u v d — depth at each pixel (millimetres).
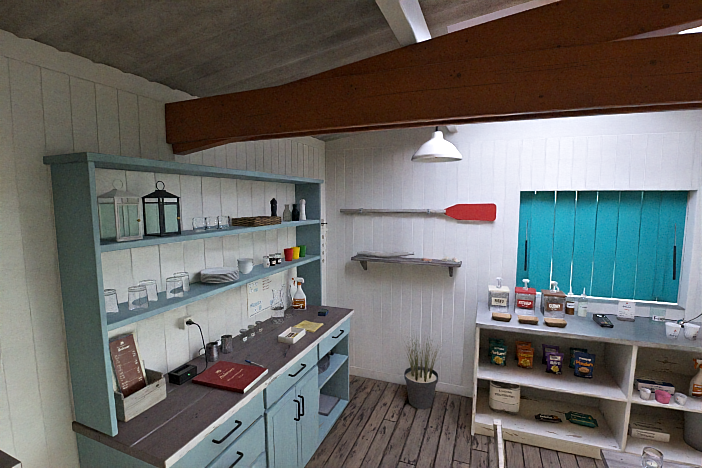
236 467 1552
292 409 2001
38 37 1215
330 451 2470
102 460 1322
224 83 1783
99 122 1430
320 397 2941
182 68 1558
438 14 1442
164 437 1284
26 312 1214
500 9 1412
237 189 2238
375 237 3341
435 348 3232
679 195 2558
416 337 3290
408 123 1384
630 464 1334
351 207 3402
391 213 3260
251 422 1648
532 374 2578
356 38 1506
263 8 1216
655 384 2277
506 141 2840
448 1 1332
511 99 1150
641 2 1016
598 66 1051
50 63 1250
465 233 3031
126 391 1446
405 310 3303
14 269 1177
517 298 2698
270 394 1792
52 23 1131
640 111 1105
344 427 2739
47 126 1254
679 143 2417
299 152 2986
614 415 2421
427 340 3253
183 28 1300
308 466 2326
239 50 1522
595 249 2801
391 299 3348
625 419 2239
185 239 1583
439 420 2822
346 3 1245
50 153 1268
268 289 2594
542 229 2932
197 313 1958
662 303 2680
